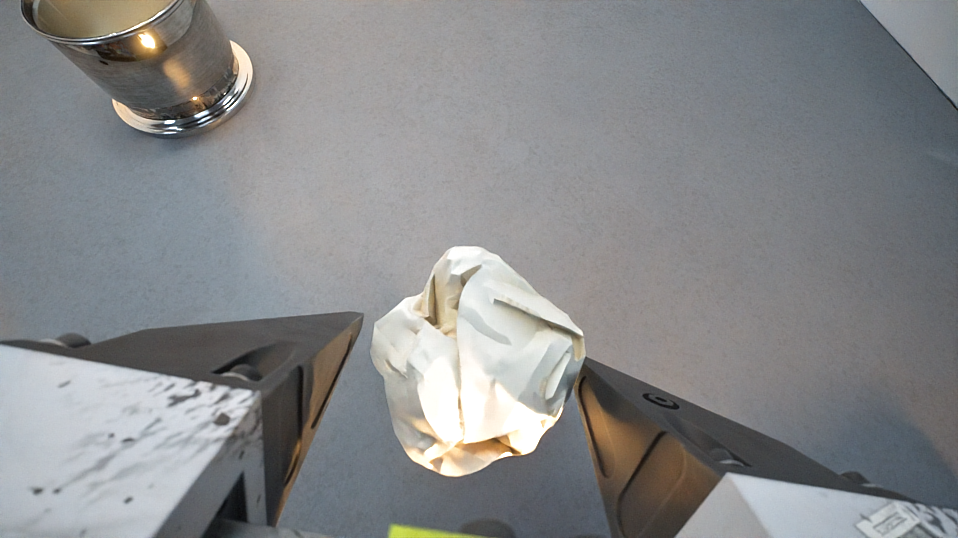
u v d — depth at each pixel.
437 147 0.276
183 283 0.231
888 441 0.211
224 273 0.234
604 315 0.233
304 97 0.289
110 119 0.275
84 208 0.247
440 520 0.190
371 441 0.202
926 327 0.238
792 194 0.272
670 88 0.306
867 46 0.336
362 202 0.256
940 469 0.207
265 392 0.052
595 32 0.328
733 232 0.258
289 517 0.188
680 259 0.249
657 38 0.328
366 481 0.195
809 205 0.269
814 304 0.241
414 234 0.249
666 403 0.085
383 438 0.203
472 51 0.314
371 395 0.211
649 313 0.234
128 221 0.245
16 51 0.297
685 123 0.293
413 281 0.237
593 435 0.096
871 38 0.340
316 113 0.283
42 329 0.217
